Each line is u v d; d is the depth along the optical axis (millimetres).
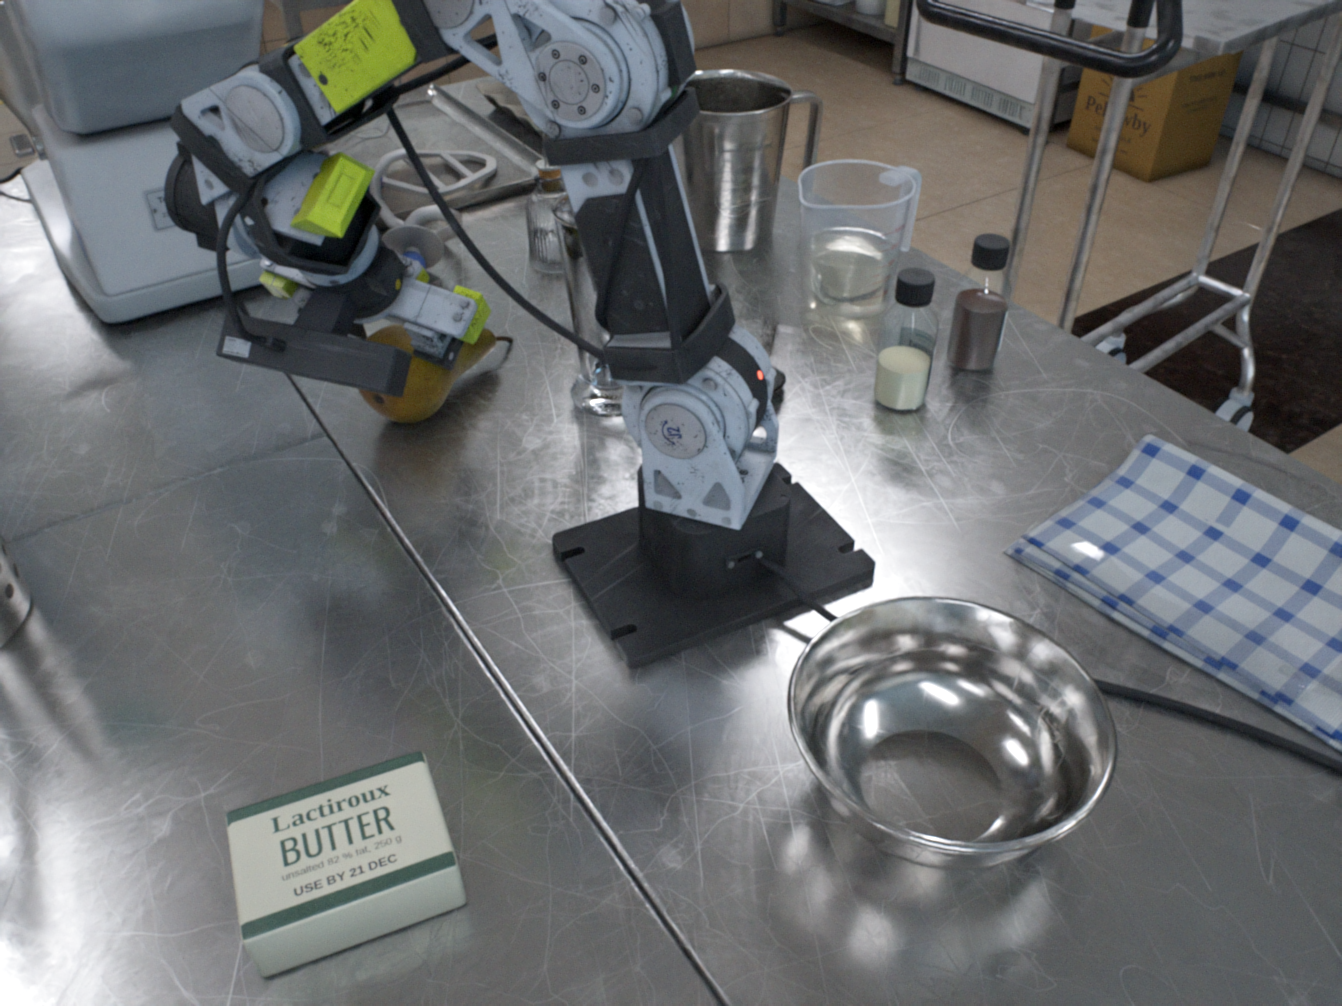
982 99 3658
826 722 591
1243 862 547
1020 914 526
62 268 1024
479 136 1306
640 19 498
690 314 608
